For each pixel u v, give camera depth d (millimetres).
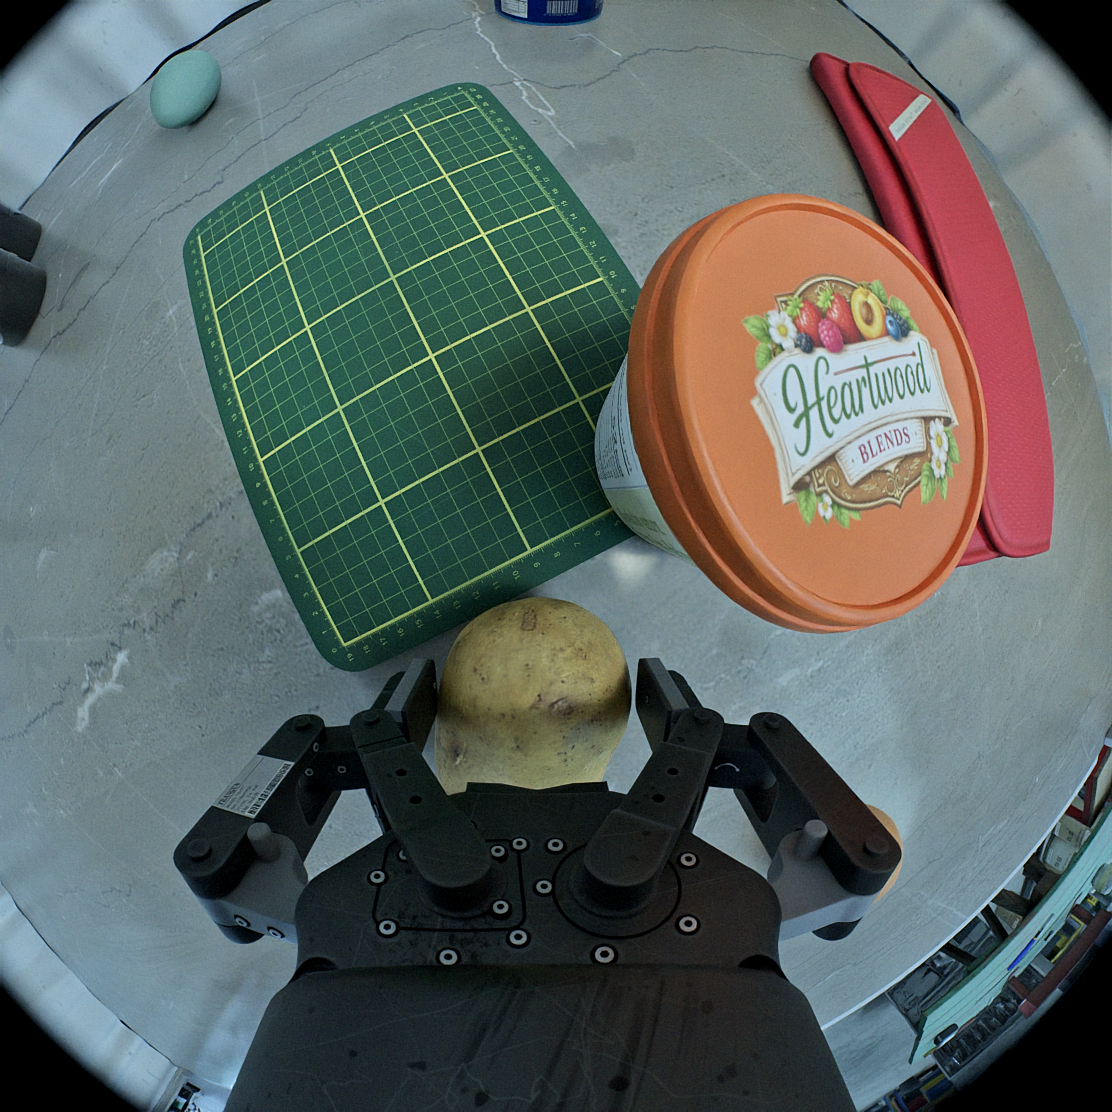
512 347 187
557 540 189
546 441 188
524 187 184
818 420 78
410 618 189
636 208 188
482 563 189
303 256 184
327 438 187
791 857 61
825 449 78
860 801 63
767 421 77
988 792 203
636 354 83
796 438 78
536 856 64
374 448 187
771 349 77
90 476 187
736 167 187
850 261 77
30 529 186
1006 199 189
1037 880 369
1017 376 162
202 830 55
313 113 182
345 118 183
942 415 80
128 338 185
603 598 193
